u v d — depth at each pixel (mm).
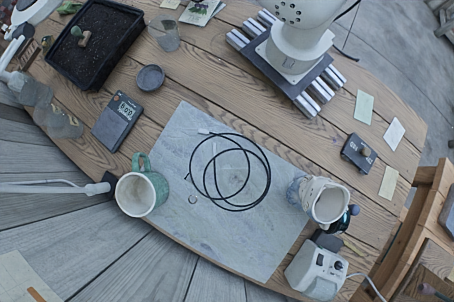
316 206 351
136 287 238
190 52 470
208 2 479
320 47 354
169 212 426
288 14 179
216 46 472
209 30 478
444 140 1233
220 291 344
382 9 1379
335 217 296
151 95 457
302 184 341
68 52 432
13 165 255
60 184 343
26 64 456
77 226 275
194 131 446
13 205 188
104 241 292
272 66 426
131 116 433
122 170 437
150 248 365
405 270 336
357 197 430
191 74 463
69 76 415
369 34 1334
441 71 1316
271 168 437
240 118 457
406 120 452
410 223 436
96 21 441
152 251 359
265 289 432
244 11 485
